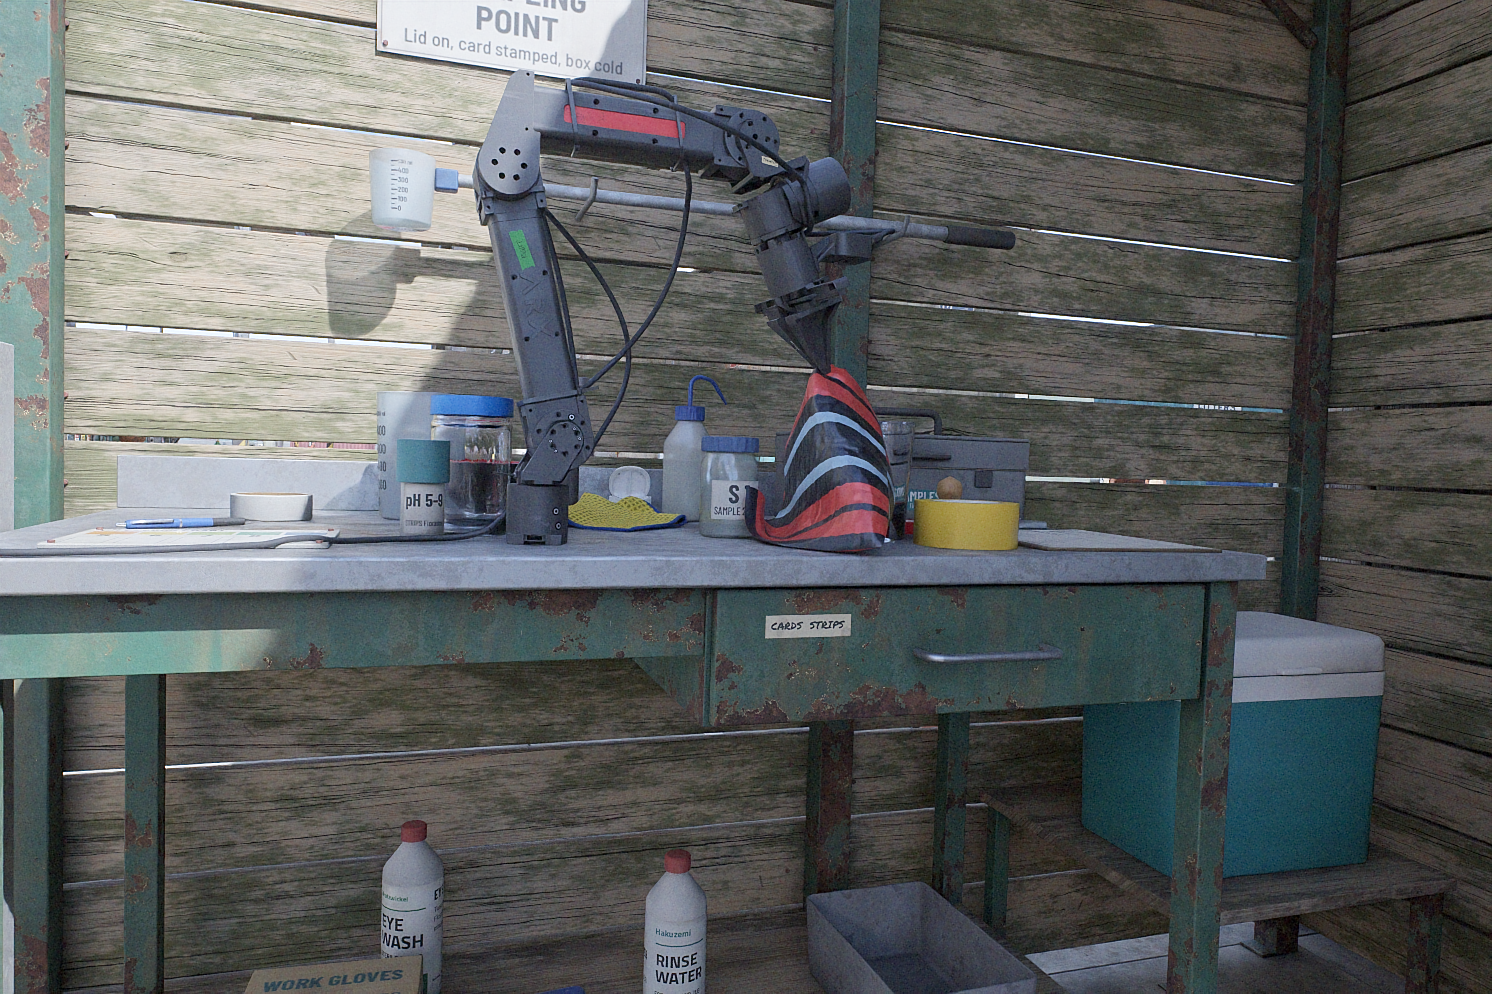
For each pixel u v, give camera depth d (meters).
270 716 1.450
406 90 1.467
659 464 1.616
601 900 1.621
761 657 0.955
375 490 1.406
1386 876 1.424
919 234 1.635
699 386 1.630
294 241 1.429
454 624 0.880
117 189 1.356
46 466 1.293
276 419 1.433
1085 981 1.917
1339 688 1.429
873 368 1.727
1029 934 1.890
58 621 0.784
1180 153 1.910
